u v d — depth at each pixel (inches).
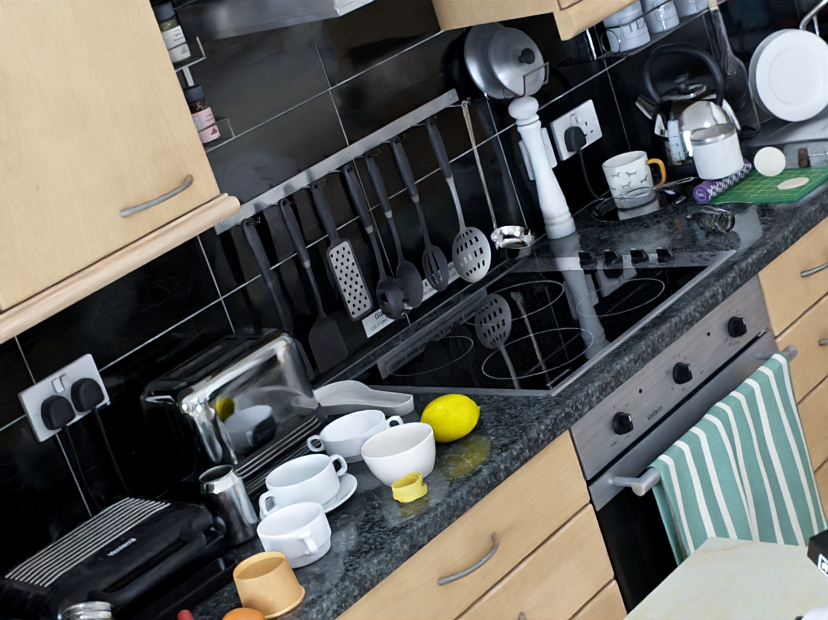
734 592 94.78
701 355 117.93
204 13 112.51
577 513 108.53
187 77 114.79
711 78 158.83
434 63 132.16
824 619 62.60
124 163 96.06
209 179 100.40
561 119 142.58
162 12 111.05
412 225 130.31
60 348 107.60
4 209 90.50
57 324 107.46
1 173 90.38
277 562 92.64
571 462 107.75
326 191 123.96
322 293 123.62
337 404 116.55
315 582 93.71
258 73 119.41
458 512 99.09
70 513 108.07
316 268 123.22
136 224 96.62
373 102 127.42
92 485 109.27
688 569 98.76
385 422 108.52
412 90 130.40
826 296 129.87
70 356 108.13
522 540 104.33
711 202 135.31
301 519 98.85
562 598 107.04
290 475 104.50
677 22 148.43
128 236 96.22
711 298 117.46
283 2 107.29
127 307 111.30
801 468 120.87
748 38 163.26
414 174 130.50
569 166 143.86
